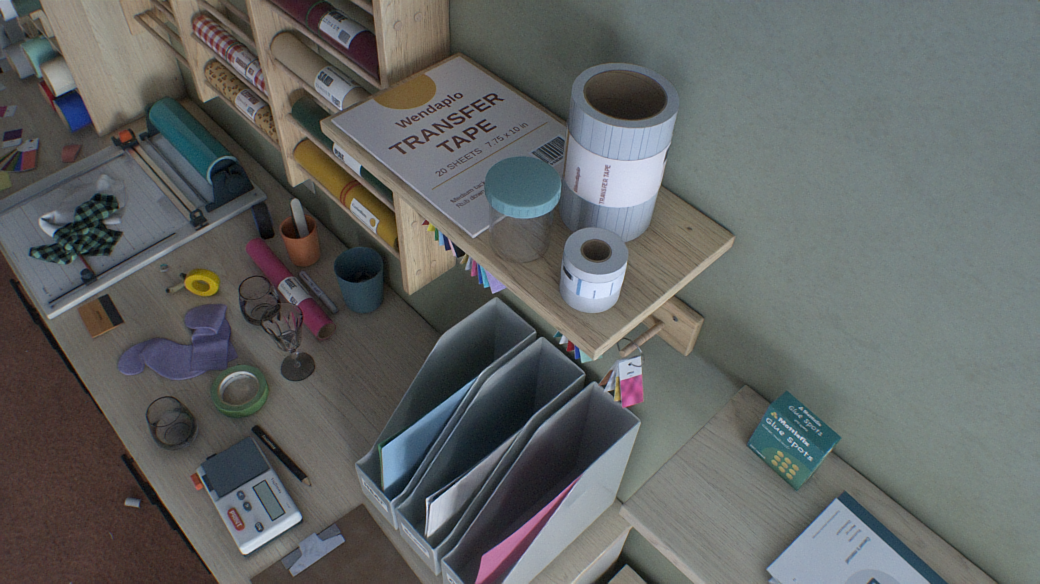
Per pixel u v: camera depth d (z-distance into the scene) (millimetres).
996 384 663
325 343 1574
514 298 1273
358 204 1322
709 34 700
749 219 788
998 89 530
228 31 1569
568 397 1206
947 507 787
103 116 1927
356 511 1346
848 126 643
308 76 1186
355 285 1536
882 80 596
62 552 2148
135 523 2219
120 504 2253
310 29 1097
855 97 623
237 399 1481
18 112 2014
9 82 2100
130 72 1909
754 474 856
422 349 1575
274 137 1450
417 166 853
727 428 893
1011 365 641
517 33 904
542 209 709
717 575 782
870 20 577
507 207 705
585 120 695
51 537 2174
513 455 1186
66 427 2406
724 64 706
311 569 1276
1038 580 739
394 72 973
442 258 1319
